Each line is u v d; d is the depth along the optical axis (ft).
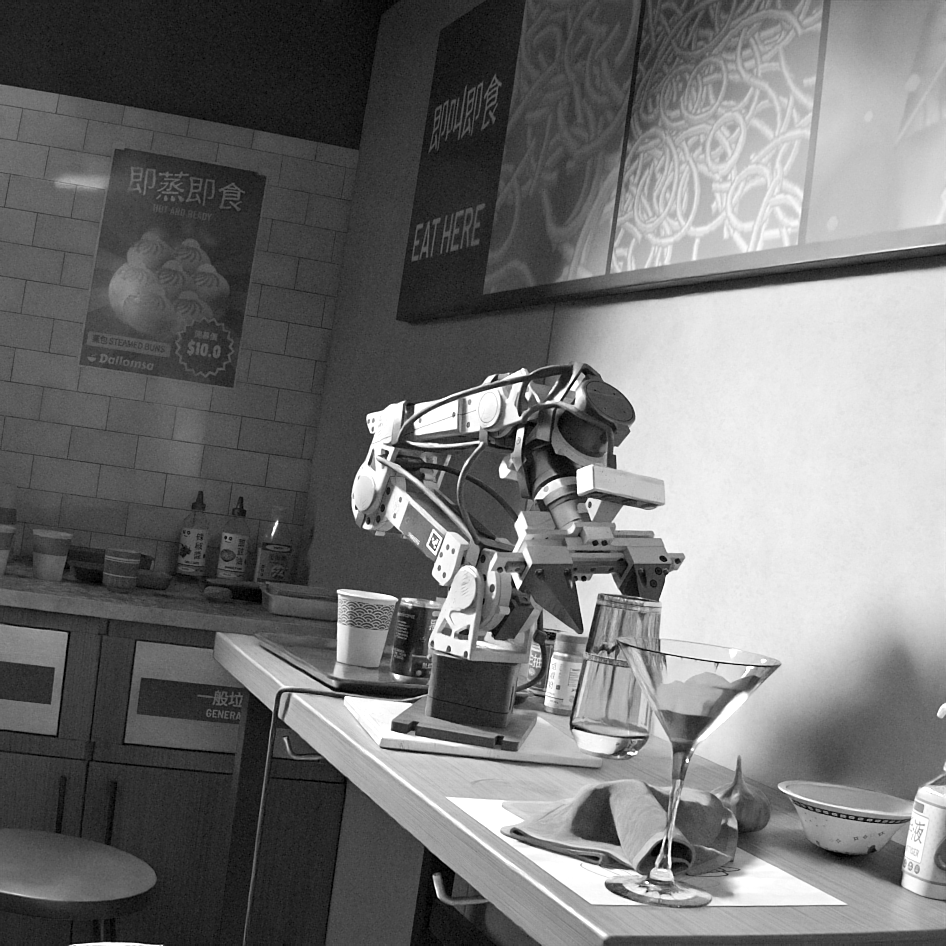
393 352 9.785
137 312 10.852
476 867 3.713
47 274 10.620
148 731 9.041
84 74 10.657
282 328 11.227
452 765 4.645
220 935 6.796
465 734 4.854
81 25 10.626
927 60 4.523
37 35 10.520
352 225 11.220
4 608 8.702
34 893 5.663
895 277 4.747
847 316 4.985
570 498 4.801
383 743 4.758
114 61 10.726
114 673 8.943
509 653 5.120
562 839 3.729
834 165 4.984
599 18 7.069
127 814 9.003
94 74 10.682
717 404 5.749
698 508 5.780
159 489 10.976
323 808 9.424
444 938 6.924
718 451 5.694
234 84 11.040
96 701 8.912
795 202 5.199
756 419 5.463
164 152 10.858
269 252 11.164
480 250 8.198
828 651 4.827
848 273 5.010
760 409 5.446
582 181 7.008
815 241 5.046
